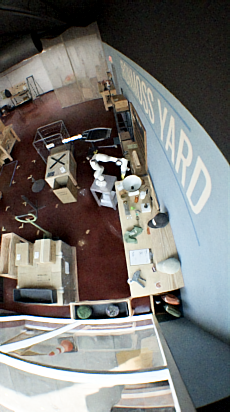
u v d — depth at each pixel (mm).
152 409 836
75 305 2222
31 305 2919
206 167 767
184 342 808
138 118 2300
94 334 2463
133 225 2430
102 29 2851
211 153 677
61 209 3977
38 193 4405
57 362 2187
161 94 1087
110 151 4628
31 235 3785
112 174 4191
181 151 1074
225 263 681
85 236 3511
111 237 3389
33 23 2202
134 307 2618
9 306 2951
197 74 523
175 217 1620
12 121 7797
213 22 222
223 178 623
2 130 5399
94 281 3003
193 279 1224
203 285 994
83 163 4600
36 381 1894
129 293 2770
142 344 2215
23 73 7287
